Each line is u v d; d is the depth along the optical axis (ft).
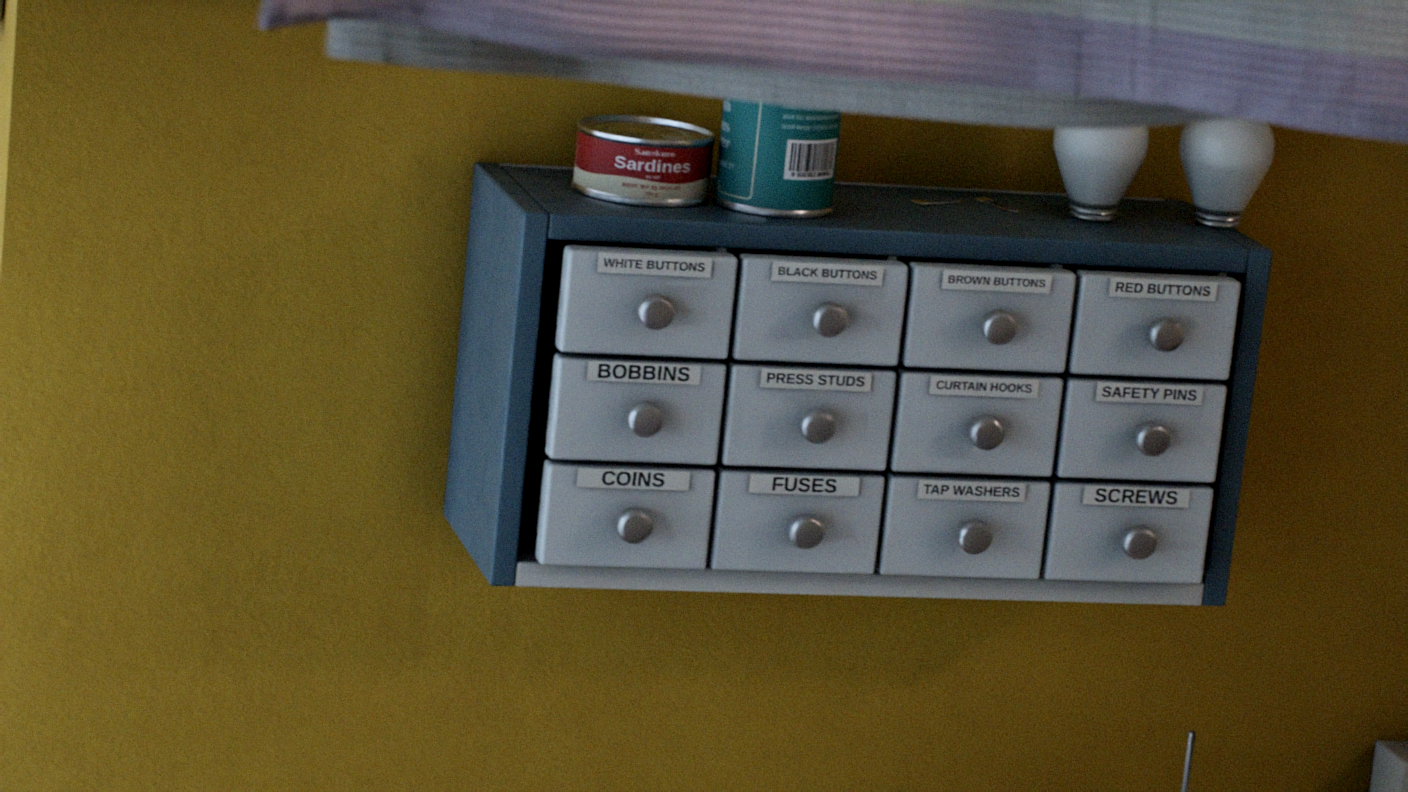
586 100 8.704
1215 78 1.685
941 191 8.882
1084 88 1.711
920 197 8.786
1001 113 1.745
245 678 8.837
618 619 9.008
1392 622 9.463
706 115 8.776
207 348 8.639
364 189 8.636
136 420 8.641
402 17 1.608
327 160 8.602
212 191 8.560
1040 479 8.548
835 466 8.407
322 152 8.596
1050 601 9.246
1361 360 9.283
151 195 8.532
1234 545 9.321
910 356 8.387
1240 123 8.689
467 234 8.714
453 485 8.750
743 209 8.404
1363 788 9.550
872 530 8.460
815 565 8.449
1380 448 9.348
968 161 8.943
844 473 8.432
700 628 9.060
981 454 8.477
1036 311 8.429
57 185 8.480
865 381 8.368
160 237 8.558
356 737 8.930
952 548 8.513
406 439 8.792
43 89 8.426
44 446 8.608
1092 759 9.367
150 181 8.524
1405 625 9.473
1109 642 9.305
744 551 8.404
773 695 9.140
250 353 8.664
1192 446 8.586
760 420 8.343
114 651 8.752
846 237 8.357
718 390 8.305
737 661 9.100
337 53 1.661
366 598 8.858
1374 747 9.531
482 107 8.654
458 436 8.720
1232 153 8.677
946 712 9.251
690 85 1.752
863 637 9.158
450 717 8.970
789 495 8.398
